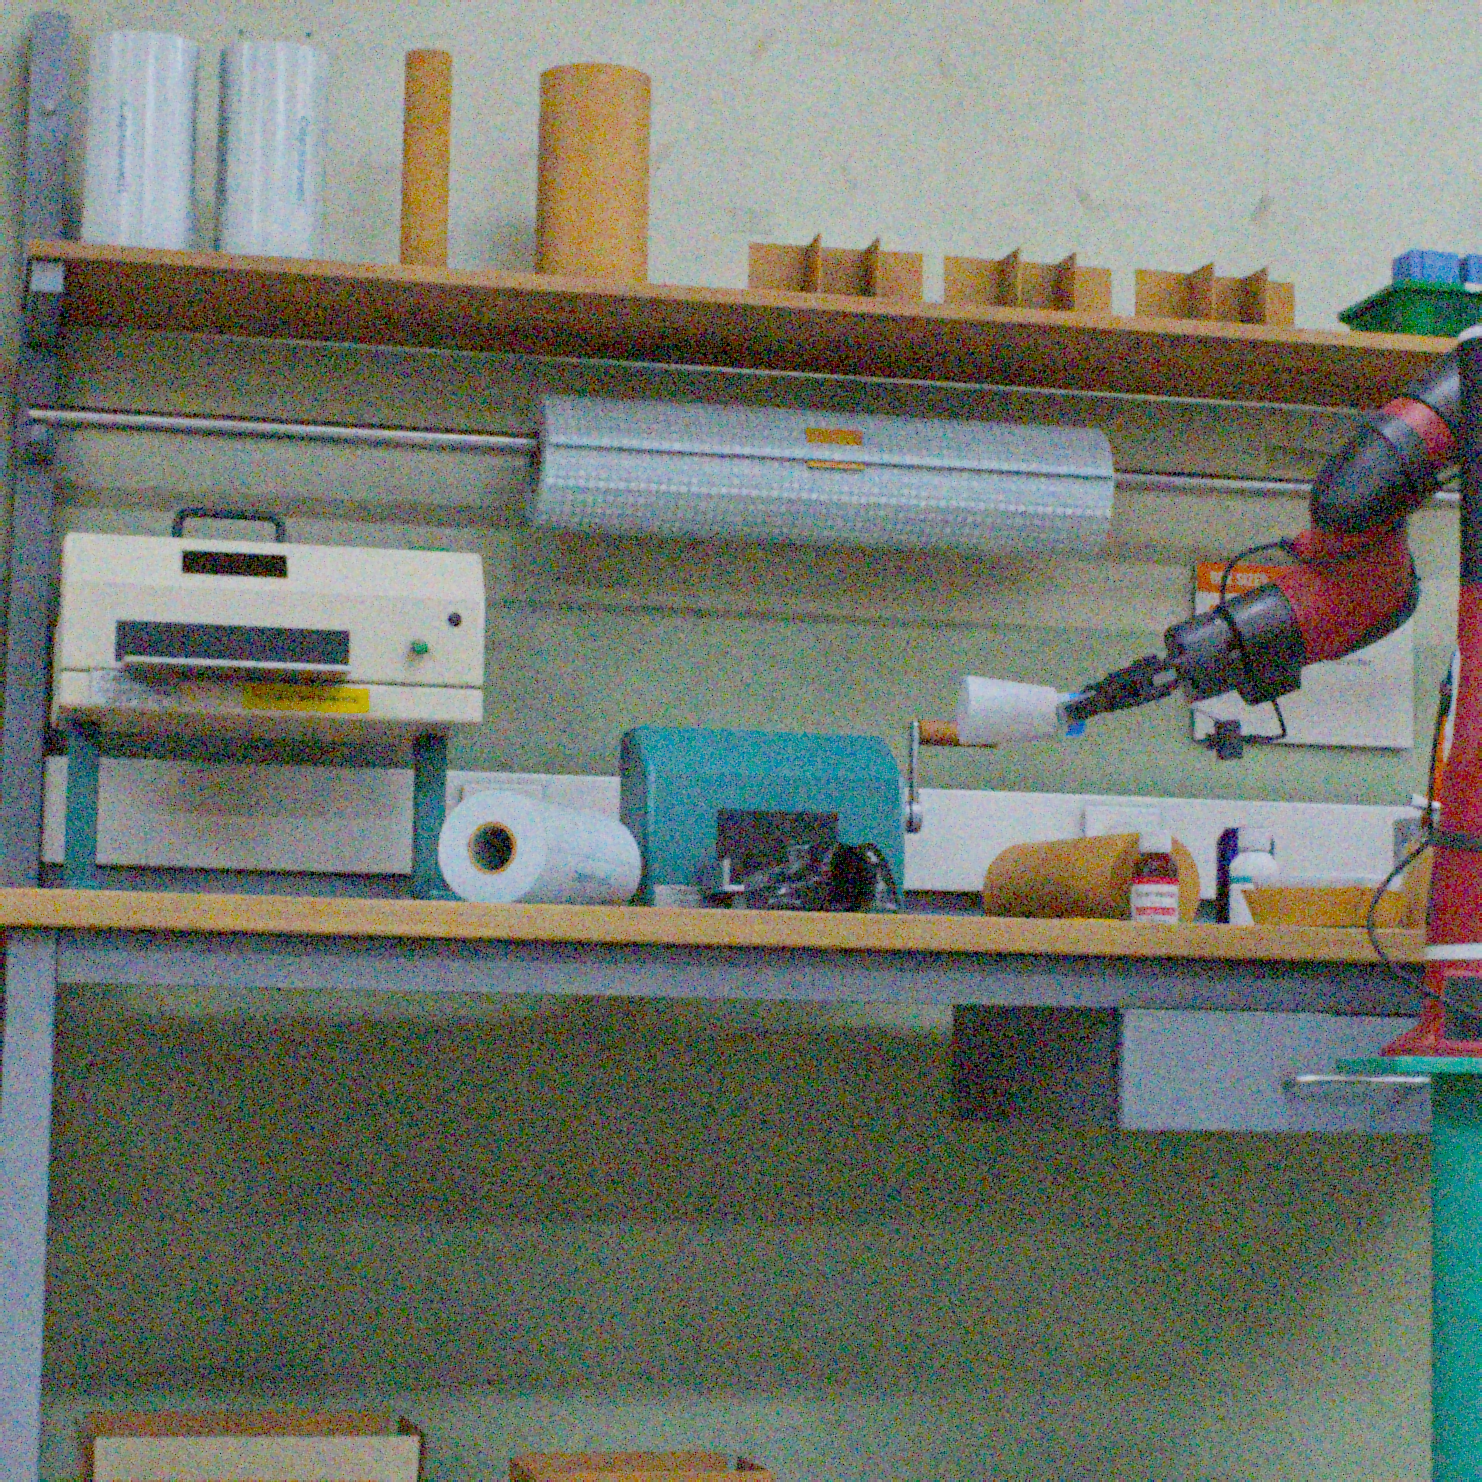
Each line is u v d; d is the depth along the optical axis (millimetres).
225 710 3289
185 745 3617
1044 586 3844
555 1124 3669
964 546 3646
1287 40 3969
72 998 3568
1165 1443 3787
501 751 3691
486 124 3749
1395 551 3052
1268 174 3949
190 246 3469
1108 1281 3789
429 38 3743
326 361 3687
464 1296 3631
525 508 3619
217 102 3685
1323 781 3898
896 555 3809
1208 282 3675
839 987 3011
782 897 3023
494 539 3710
